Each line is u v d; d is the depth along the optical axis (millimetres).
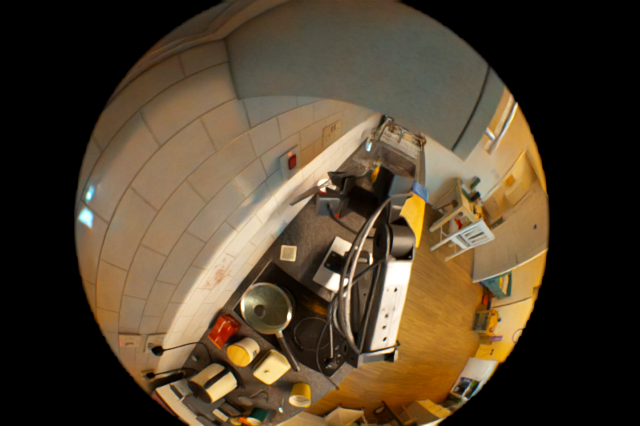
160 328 134
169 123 78
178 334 207
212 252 289
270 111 218
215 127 150
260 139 249
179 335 212
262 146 266
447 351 608
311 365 326
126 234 68
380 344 140
